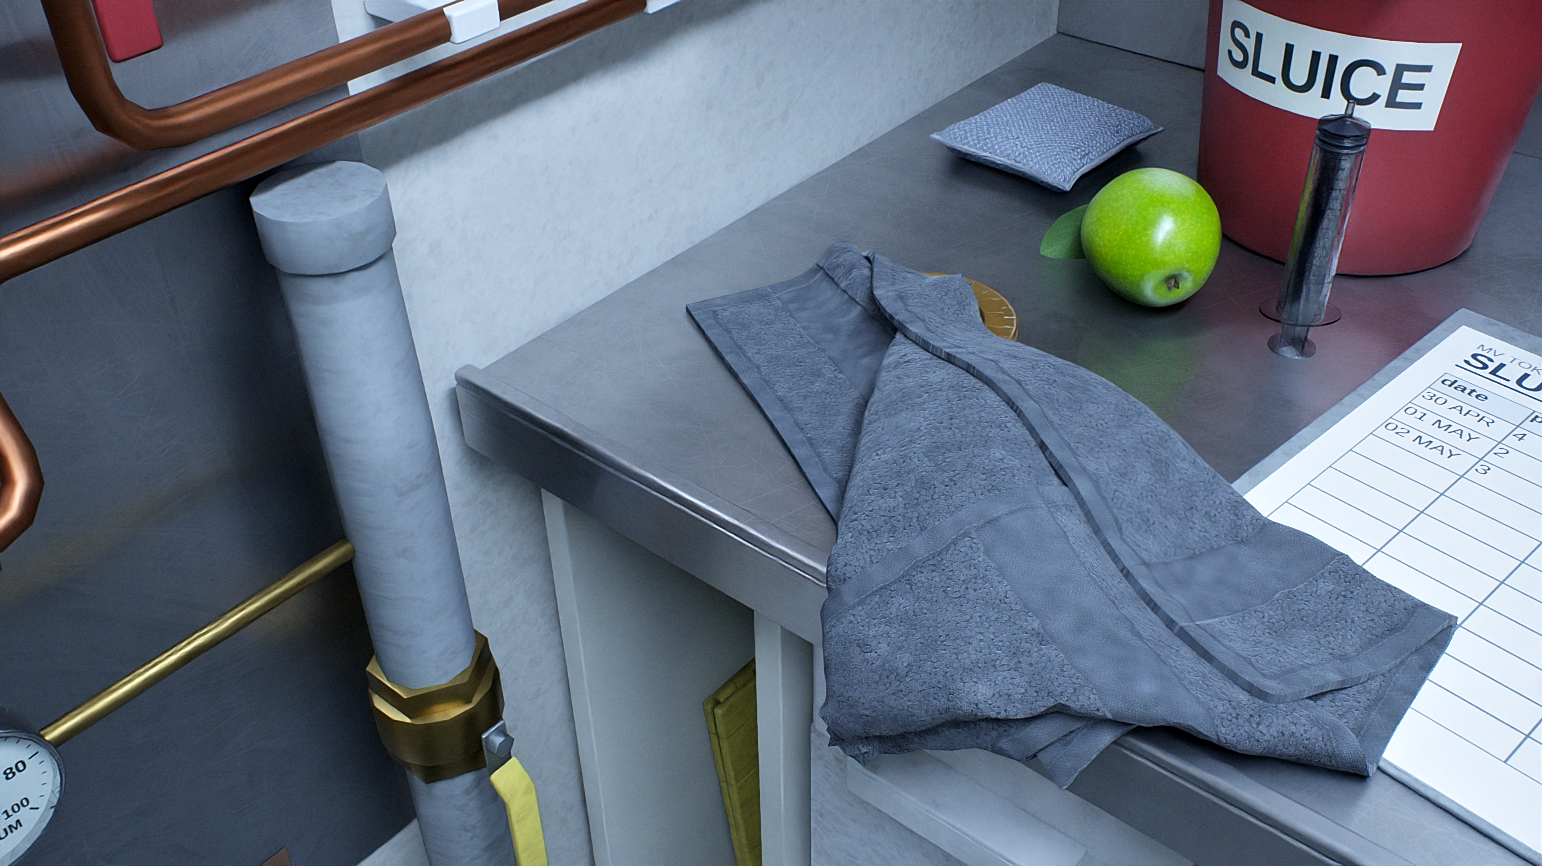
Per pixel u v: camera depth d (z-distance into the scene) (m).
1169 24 1.034
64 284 0.560
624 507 0.684
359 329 0.608
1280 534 0.606
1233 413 0.703
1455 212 0.780
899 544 0.588
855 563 0.590
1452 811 0.508
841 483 0.656
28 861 0.650
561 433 0.690
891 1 0.934
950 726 0.551
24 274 0.546
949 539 0.573
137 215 0.541
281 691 0.734
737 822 1.073
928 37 0.985
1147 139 0.948
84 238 0.528
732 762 1.039
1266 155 0.783
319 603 0.731
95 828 0.673
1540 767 0.519
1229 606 0.574
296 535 0.702
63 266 0.557
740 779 1.053
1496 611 0.584
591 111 0.757
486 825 0.787
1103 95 1.005
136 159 0.564
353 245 0.588
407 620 0.684
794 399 0.711
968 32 1.023
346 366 0.612
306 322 0.608
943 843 0.691
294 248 0.583
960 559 0.567
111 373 0.590
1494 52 0.712
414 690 0.710
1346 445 0.673
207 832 0.731
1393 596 0.570
